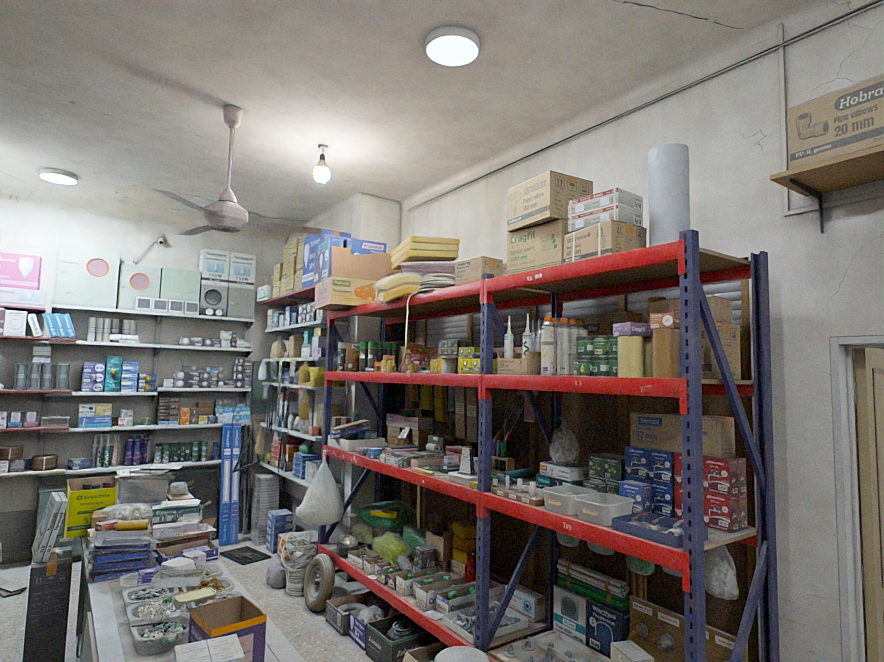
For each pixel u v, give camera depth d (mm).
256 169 4662
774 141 2578
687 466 1996
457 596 3459
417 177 4765
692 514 1967
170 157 4440
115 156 4445
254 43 2866
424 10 2576
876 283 2216
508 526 3958
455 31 2676
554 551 3199
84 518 3443
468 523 3813
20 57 3046
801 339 2425
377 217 5291
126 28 2764
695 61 2919
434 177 4756
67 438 5488
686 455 2001
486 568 2899
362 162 4453
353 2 2531
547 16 2599
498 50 2879
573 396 3546
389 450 4001
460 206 4623
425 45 2788
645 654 2388
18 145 4267
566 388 2488
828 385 2328
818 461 2339
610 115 3386
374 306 4078
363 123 3757
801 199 2465
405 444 4309
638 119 3214
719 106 2812
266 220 6237
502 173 4200
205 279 6131
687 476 1992
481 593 2873
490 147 4104
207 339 6044
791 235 2489
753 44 2692
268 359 6209
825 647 2271
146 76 3215
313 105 3519
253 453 6521
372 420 5132
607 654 2801
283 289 5879
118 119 3780
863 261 2257
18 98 3515
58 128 3945
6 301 5056
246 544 5882
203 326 6283
